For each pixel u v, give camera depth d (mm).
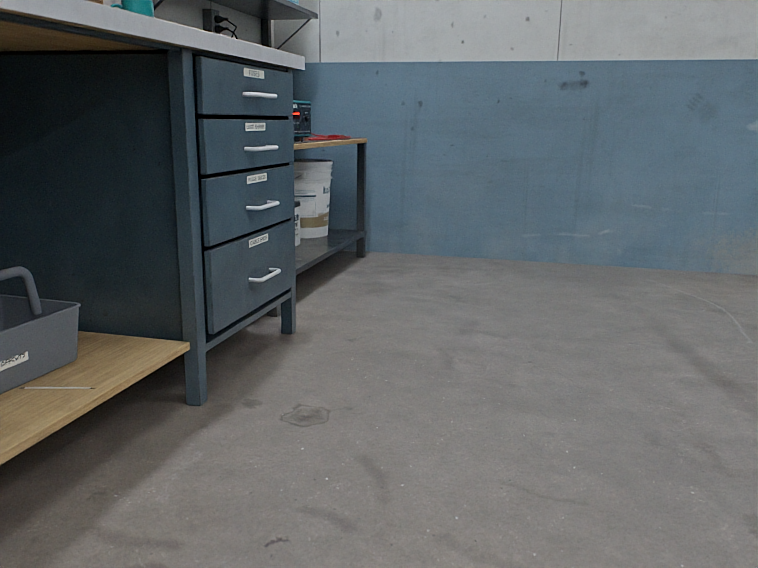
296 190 3322
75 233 1761
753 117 3217
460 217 3660
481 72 3471
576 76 3366
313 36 3644
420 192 3684
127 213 1711
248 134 1858
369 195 3757
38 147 1732
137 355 1603
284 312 2324
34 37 1398
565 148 3453
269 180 2015
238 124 1796
